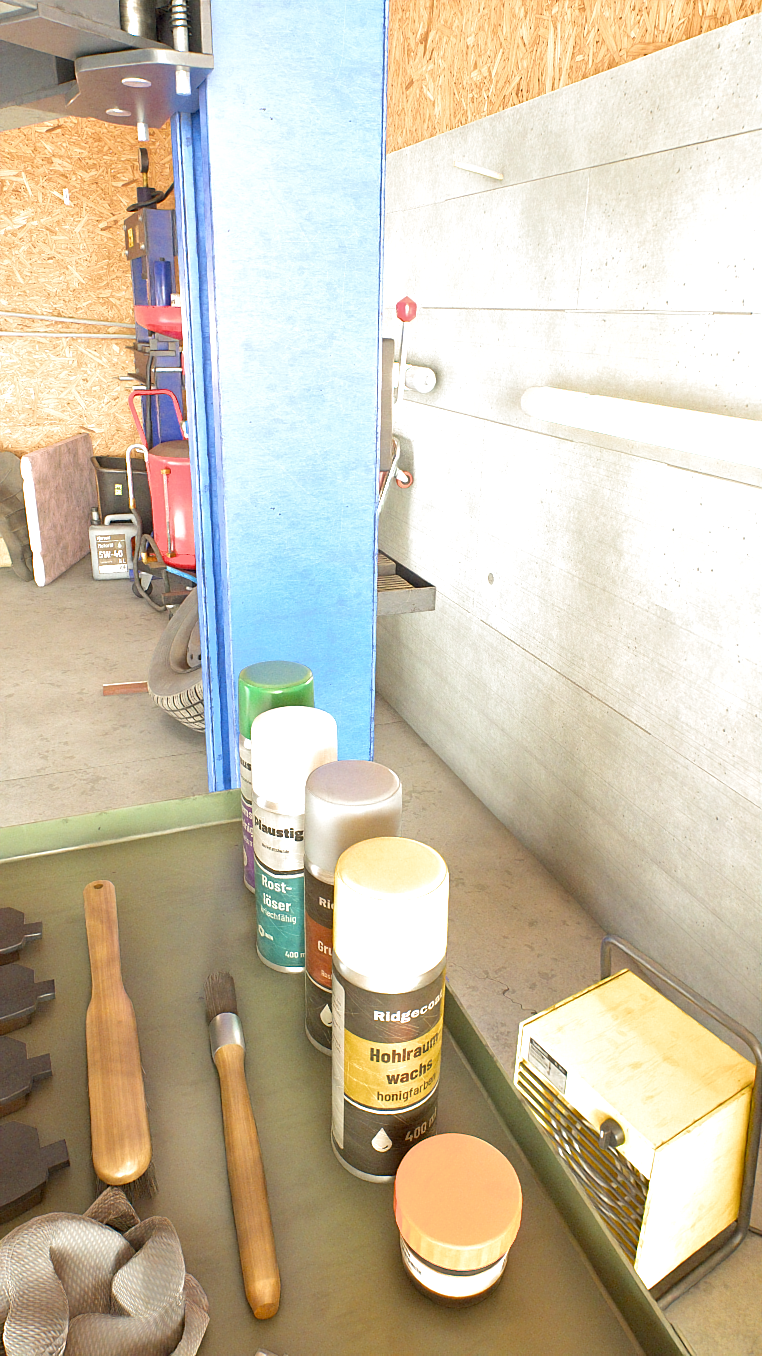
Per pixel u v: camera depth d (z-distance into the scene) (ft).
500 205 6.507
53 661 10.867
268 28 3.890
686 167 4.730
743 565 4.677
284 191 4.144
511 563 6.970
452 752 8.450
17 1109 1.863
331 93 4.070
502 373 6.765
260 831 2.149
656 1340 1.416
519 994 5.732
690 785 5.282
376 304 4.483
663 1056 3.965
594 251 5.545
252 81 3.939
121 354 15.305
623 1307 1.499
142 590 13.067
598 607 5.945
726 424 4.416
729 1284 4.043
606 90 5.254
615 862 6.111
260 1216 1.597
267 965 2.287
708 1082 3.835
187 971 2.265
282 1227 1.641
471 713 7.962
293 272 4.285
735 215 4.455
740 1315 3.919
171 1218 1.653
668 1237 3.819
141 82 3.867
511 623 7.082
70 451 14.557
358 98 4.118
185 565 12.629
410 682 9.237
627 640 5.689
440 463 7.950
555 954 6.096
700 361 4.801
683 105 4.691
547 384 6.210
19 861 2.695
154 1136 1.815
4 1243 1.454
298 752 2.038
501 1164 1.567
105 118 4.683
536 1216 1.671
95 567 13.979
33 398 15.053
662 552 5.271
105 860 2.709
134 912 2.480
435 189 7.426
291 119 4.048
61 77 4.504
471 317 7.116
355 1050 1.626
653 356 5.148
